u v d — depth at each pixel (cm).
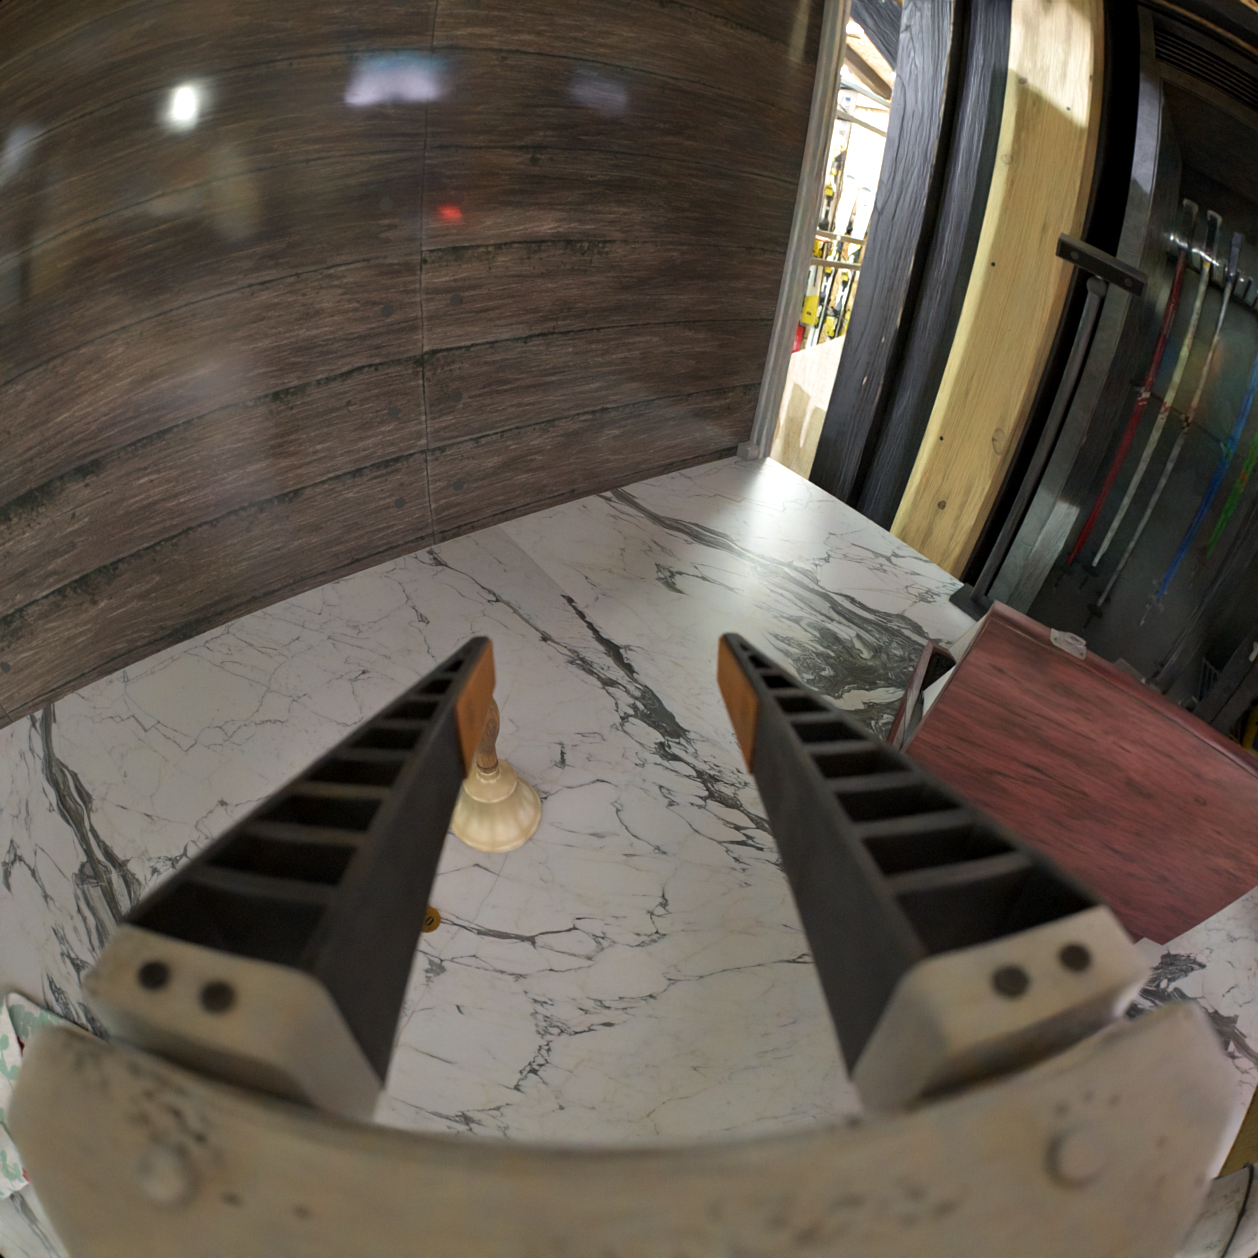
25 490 37.7
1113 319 76.8
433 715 11.0
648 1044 37.7
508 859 48.3
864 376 116.6
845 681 67.8
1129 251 66.9
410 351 60.7
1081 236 72.6
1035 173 66.9
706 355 88.5
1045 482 103.3
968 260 90.1
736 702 13.6
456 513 78.5
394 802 8.1
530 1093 34.0
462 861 47.6
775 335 93.4
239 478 56.0
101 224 29.5
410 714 11.8
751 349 93.5
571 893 46.7
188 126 29.1
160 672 57.1
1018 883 6.5
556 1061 36.1
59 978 29.0
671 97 55.8
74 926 33.4
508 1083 34.3
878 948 5.9
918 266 97.4
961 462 107.3
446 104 43.5
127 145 25.9
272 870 7.3
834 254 361.9
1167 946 40.7
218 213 37.5
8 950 27.9
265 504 59.9
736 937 44.8
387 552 74.9
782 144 69.2
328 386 57.0
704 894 47.6
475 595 72.5
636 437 90.5
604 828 51.6
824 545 88.7
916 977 5.0
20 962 27.8
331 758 9.3
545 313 68.1
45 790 42.1
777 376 97.0
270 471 58.1
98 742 48.4
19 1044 21.3
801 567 83.7
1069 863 39.2
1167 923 34.9
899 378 114.9
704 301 81.5
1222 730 80.3
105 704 52.2
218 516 56.6
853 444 125.9
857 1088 5.7
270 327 48.7
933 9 57.6
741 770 57.5
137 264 34.9
